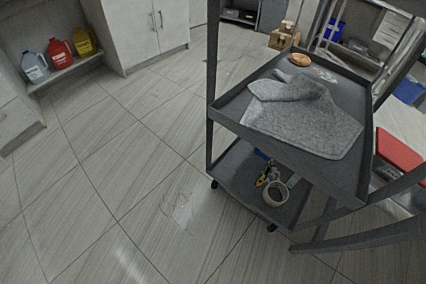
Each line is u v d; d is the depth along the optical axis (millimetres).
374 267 486
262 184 652
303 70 596
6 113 700
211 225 664
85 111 1106
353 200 248
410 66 391
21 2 696
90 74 1456
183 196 743
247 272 543
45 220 609
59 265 496
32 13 816
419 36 513
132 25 1109
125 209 691
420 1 107
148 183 778
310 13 1606
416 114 1219
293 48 685
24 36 860
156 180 790
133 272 528
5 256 454
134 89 1263
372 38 1248
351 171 316
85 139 939
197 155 887
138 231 634
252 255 584
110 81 1352
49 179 750
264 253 587
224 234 640
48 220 612
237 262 569
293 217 563
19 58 910
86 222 635
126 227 641
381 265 484
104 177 785
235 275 537
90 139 940
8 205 617
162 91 1241
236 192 598
